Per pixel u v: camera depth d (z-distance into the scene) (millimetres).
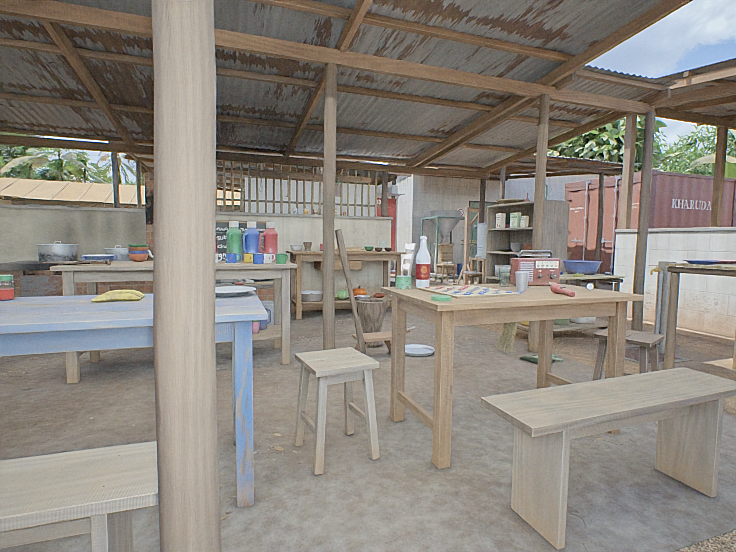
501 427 2244
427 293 2072
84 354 3519
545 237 4944
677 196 9379
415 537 1404
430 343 4055
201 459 678
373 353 3672
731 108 6097
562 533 1355
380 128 4994
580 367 3339
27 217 4653
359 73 3668
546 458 1393
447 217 10449
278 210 5810
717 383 1676
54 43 3090
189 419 662
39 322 1259
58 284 4160
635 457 1946
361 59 3086
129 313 1428
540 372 2659
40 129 4779
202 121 651
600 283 10280
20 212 4628
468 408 2493
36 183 20677
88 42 3100
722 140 6245
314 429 1816
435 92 4066
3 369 3097
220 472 1778
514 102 4042
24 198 19287
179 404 659
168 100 633
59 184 21088
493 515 1522
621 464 1883
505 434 2163
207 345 678
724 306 4546
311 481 1721
